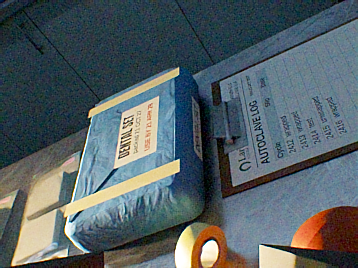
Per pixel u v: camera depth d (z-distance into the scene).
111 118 0.635
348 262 0.081
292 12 1.978
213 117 0.583
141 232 0.507
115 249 0.539
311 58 0.592
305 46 0.617
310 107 0.530
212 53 2.095
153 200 0.480
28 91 2.193
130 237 0.513
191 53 2.090
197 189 0.488
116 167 0.543
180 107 0.574
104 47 2.053
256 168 0.506
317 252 0.098
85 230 0.508
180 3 1.931
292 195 0.461
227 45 2.071
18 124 2.322
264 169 0.499
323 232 0.345
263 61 0.645
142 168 0.519
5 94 2.199
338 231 0.343
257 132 0.547
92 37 2.019
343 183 0.440
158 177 0.490
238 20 1.992
